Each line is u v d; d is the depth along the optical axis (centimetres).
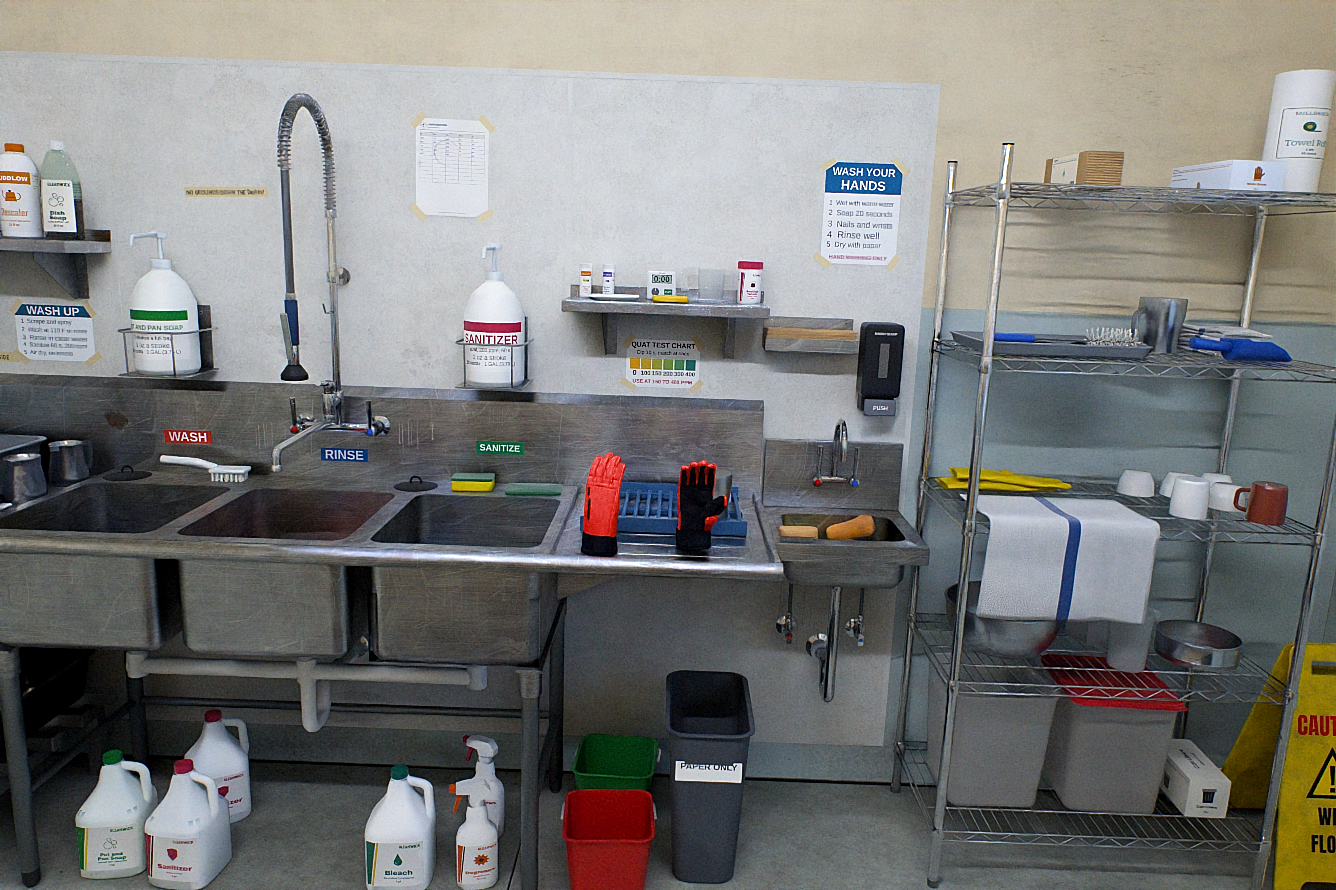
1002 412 260.8
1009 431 261.9
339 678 238.5
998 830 263.7
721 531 226.4
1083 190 215.0
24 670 268.7
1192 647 238.8
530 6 240.9
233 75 244.7
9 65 244.7
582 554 210.3
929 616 268.4
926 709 278.9
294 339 222.4
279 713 280.8
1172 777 252.2
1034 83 243.5
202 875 227.6
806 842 255.3
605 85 244.3
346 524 251.0
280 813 259.8
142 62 244.2
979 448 215.8
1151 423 261.0
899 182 248.4
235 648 212.9
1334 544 267.5
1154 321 236.4
